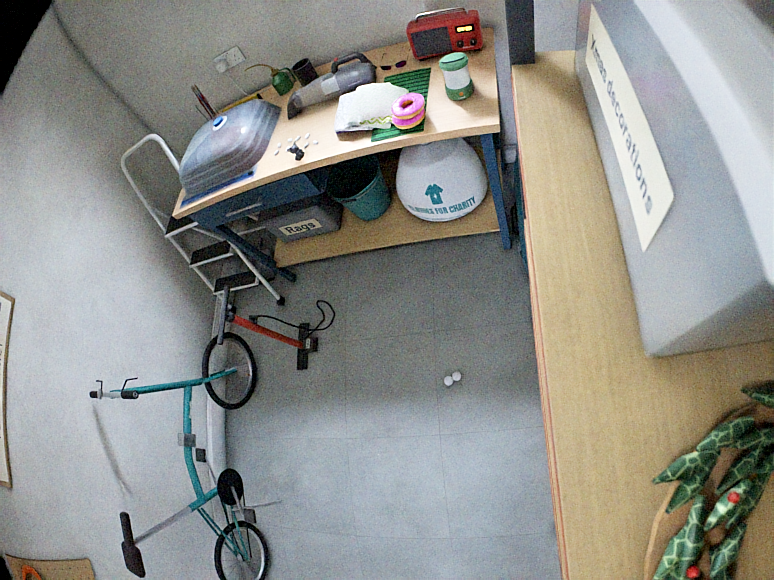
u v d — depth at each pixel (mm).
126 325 962
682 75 145
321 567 1399
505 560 1438
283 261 1631
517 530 1477
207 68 873
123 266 939
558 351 313
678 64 145
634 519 274
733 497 228
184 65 789
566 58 420
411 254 1837
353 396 1642
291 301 1780
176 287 1318
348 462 1555
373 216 1649
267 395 1639
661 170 206
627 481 283
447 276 1800
